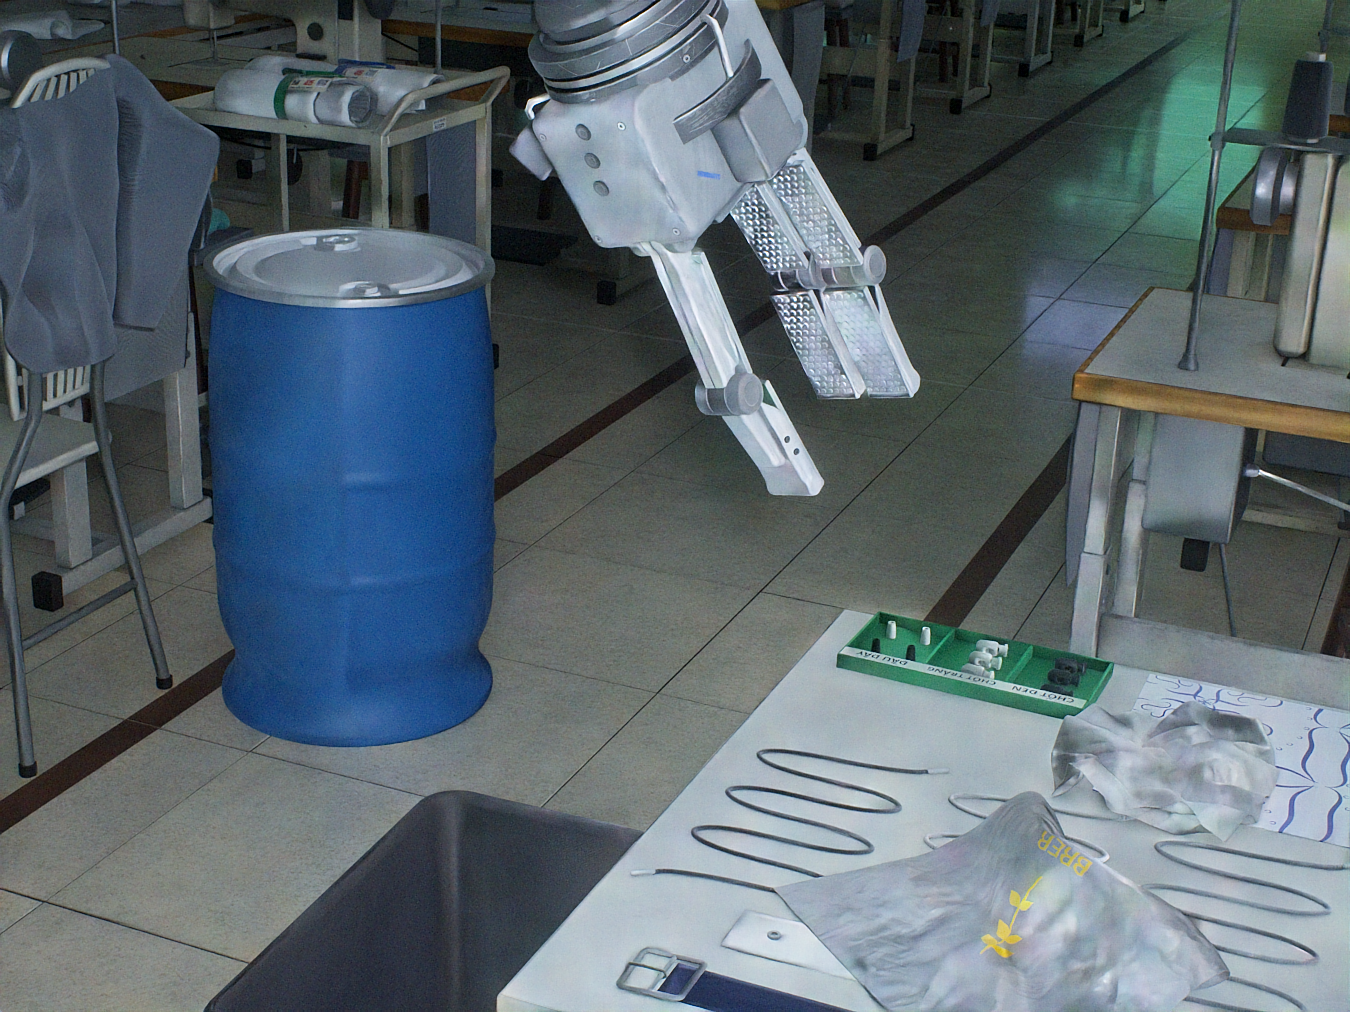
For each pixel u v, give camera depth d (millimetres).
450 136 4734
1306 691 2937
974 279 6305
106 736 3317
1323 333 2905
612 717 3446
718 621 3831
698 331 954
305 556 3190
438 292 3101
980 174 7812
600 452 4690
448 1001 2080
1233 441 2900
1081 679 1791
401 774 3234
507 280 6086
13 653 3137
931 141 8405
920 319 5853
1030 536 4297
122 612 3770
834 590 3989
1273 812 1585
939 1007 1320
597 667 3627
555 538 4189
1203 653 2981
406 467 3163
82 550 3808
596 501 4395
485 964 2056
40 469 3167
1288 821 1573
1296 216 2863
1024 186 7635
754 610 3885
